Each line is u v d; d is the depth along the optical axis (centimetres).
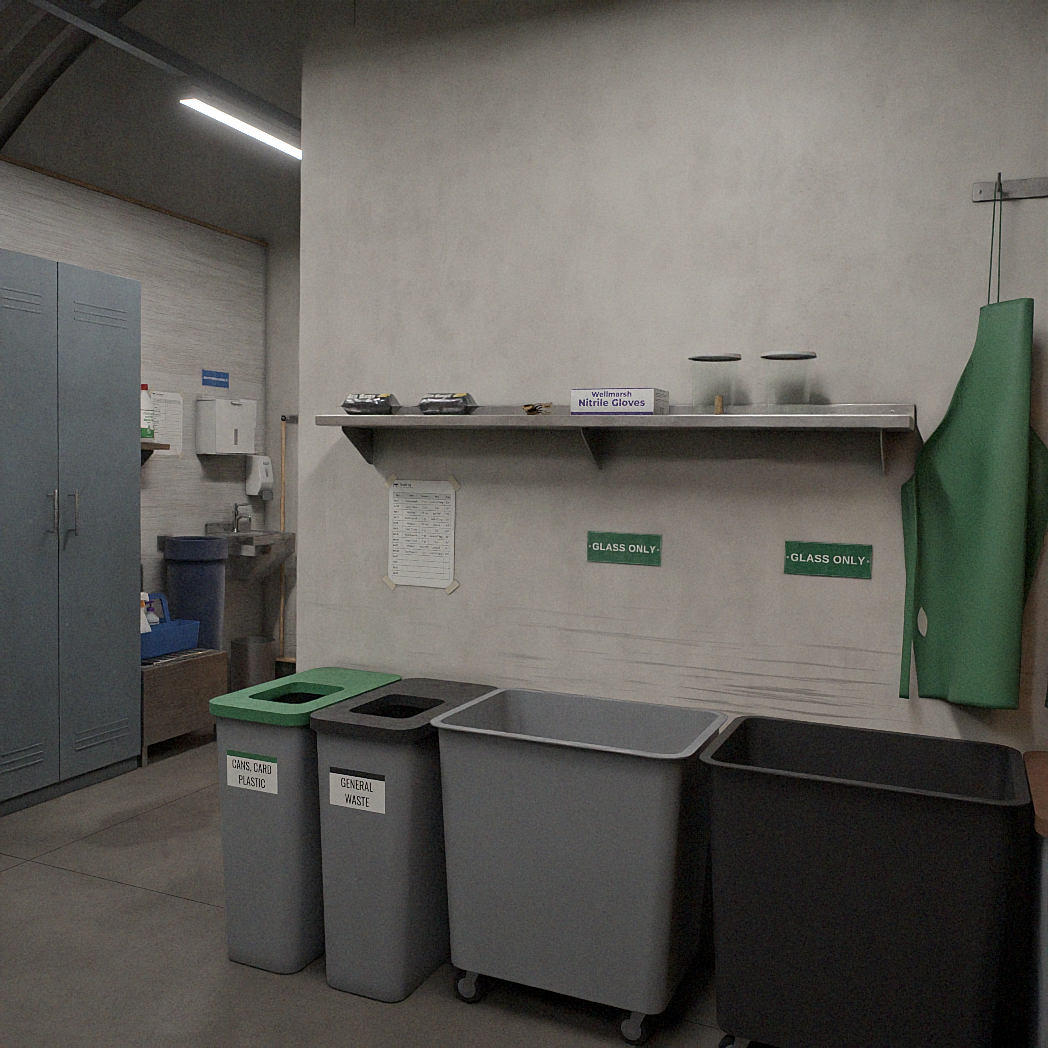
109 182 585.1
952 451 226.1
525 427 254.7
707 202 247.4
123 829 341.2
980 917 185.4
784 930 200.5
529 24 264.0
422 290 280.0
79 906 282.1
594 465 262.0
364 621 292.2
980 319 219.5
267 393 546.7
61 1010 229.0
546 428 258.3
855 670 238.1
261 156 541.7
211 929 270.0
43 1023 223.6
